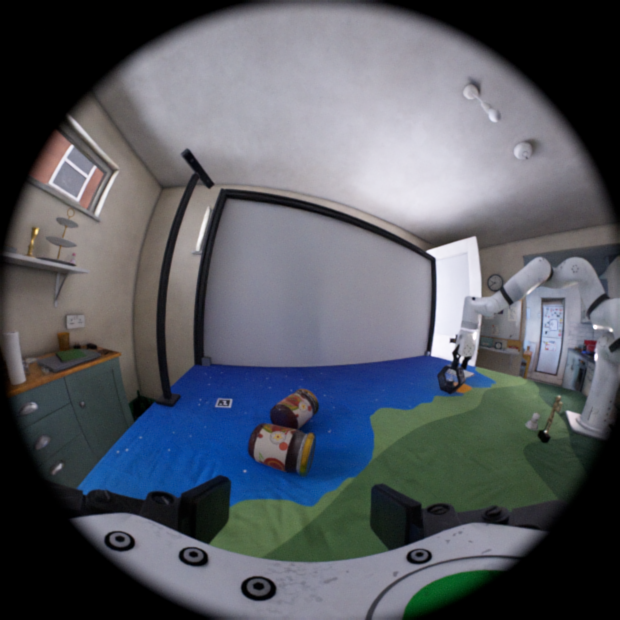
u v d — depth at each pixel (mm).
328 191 1292
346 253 874
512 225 776
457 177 682
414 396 495
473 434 224
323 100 397
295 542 73
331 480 187
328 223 829
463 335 444
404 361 993
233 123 501
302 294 798
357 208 1515
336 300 863
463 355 438
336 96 364
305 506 133
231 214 651
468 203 884
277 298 757
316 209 762
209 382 481
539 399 201
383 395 523
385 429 329
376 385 615
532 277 211
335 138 680
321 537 82
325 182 1166
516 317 1032
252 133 616
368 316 941
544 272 170
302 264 791
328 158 877
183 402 324
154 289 1001
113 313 678
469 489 95
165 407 272
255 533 77
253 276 713
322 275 830
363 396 520
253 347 727
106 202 364
